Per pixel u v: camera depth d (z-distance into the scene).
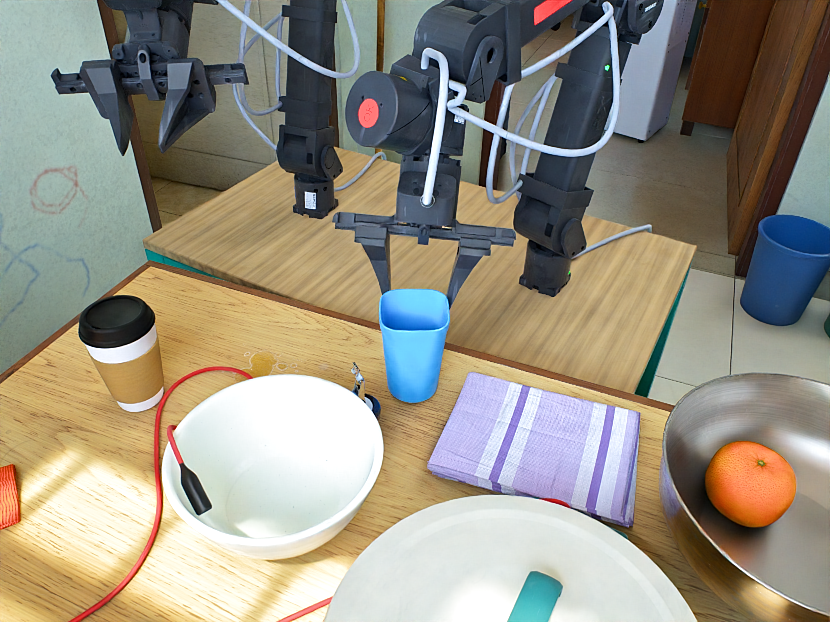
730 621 0.487
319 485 0.561
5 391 0.660
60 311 1.341
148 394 0.629
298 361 0.705
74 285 1.359
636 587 0.411
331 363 0.703
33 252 1.244
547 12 0.617
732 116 2.965
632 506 0.560
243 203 1.080
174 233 1.004
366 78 0.554
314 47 0.905
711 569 0.458
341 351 0.718
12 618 0.478
